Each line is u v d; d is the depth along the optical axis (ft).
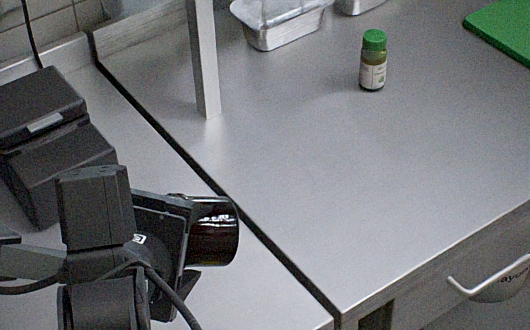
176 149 4.766
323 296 3.978
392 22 5.405
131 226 2.445
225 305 3.946
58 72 4.477
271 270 4.078
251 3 5.215
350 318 3.964
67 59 5.100
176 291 2.866
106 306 2.144
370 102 4.887
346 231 4.229
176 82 5.068
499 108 4.815
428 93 4.924
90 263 2.353
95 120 4.859
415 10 5.486
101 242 2.348
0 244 2.561
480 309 6.704
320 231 4.235
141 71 5.150
